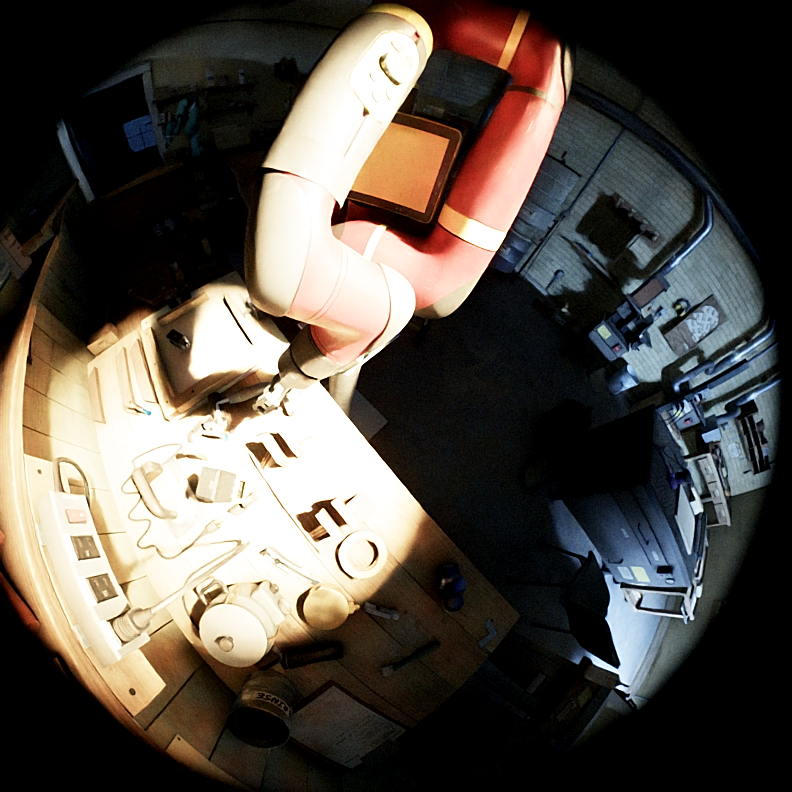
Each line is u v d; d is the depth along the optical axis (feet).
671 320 4.762
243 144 5.922
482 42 0.272
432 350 6.359
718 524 3.145
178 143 5.120
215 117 5.163
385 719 0.944
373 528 1.695
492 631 1.383
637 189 3.559
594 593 2.699
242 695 0.760
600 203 4.924
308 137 0.349
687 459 4.549
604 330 6.105
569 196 5.657
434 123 0.678
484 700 1.024
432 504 4.626
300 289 0.542
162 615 1.064
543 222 6.082
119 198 2.095
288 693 0.909
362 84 0.304
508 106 0.442
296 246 0.462
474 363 6.447
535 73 0.287
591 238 5.965
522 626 3.553
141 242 3.790
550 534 4.628
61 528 0.335
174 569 1.252
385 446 5.011
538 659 3.122
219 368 1.867
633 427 3.766
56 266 1.443
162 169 2.375
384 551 1.559
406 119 0.697
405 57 0.286
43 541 0.276
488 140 0.575
